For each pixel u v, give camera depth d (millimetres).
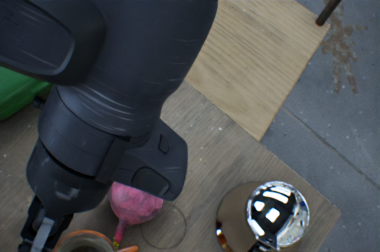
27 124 779
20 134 771
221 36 1246
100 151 407
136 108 393
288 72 1245
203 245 763
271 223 694
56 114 406
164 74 374
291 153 1674
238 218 741
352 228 1619
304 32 1297
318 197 825
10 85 718
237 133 839
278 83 1229
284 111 1725
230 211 764
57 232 490
